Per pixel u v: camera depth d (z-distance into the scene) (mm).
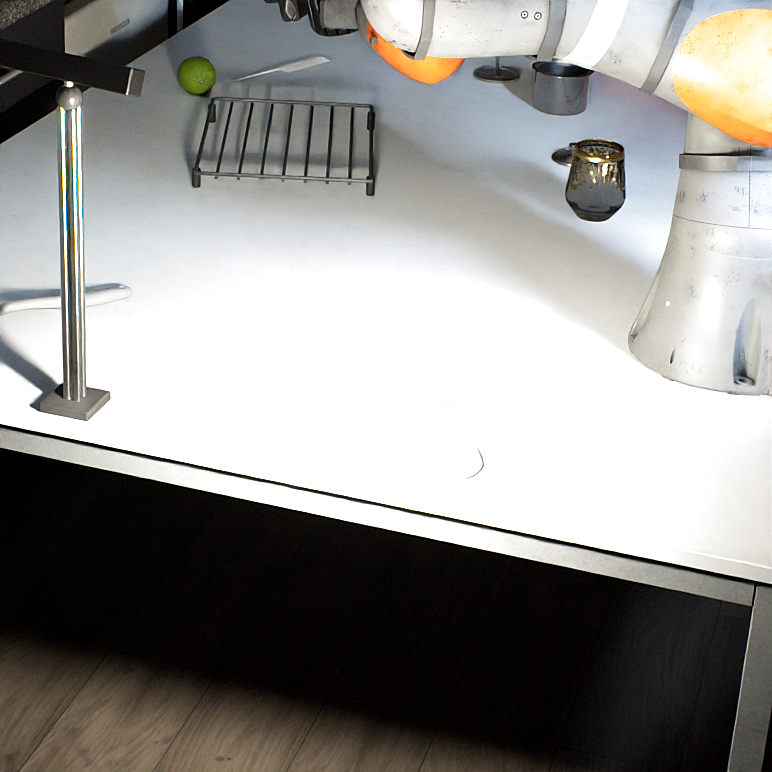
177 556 3349
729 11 2133
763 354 2282
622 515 2024
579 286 2561
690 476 2108
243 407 2201
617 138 3106
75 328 2129
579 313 2482
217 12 3643
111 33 3609
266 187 2831
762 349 2282
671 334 2317
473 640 3162
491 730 2946
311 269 2567
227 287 2501
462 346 2376
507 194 2855
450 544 3430
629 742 2937
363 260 2604
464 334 2408
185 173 2867
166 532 3419
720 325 2283
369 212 2762
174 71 3306
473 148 3029
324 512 2099
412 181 2884
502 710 2994
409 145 3027
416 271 2579
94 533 3404
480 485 2067
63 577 3271
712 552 1966
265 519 3476
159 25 3831
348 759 2865
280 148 2985
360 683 3039
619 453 2147
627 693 3051
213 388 2241
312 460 2098
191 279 2518
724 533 2001
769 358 2282
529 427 2192
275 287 2509
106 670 3037
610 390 2287
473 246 2667
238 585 3276
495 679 3067
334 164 2933
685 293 2302
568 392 2277
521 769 2864
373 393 2249
